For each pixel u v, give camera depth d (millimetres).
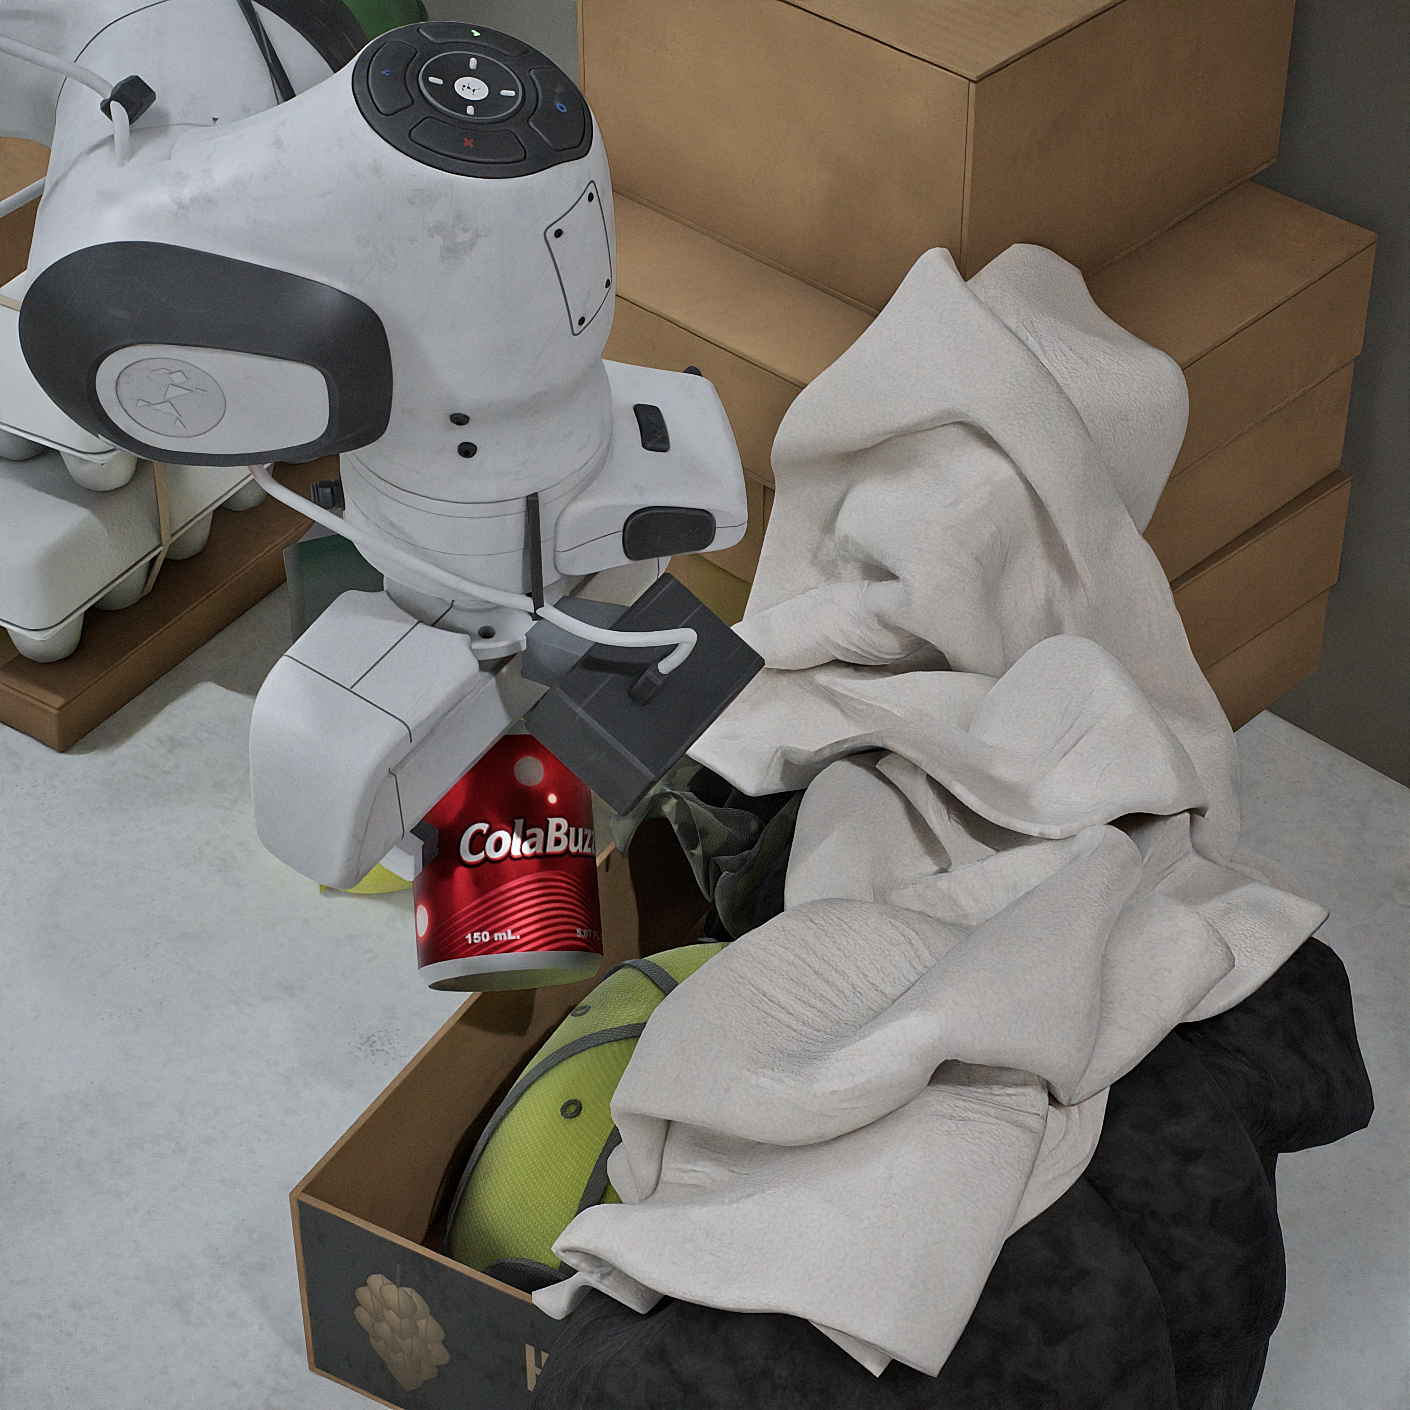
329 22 1079
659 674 1098
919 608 1289
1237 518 1462
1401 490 1577
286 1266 1305
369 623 1123
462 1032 1281
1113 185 1392
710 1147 1114
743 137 1392
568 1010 1361
